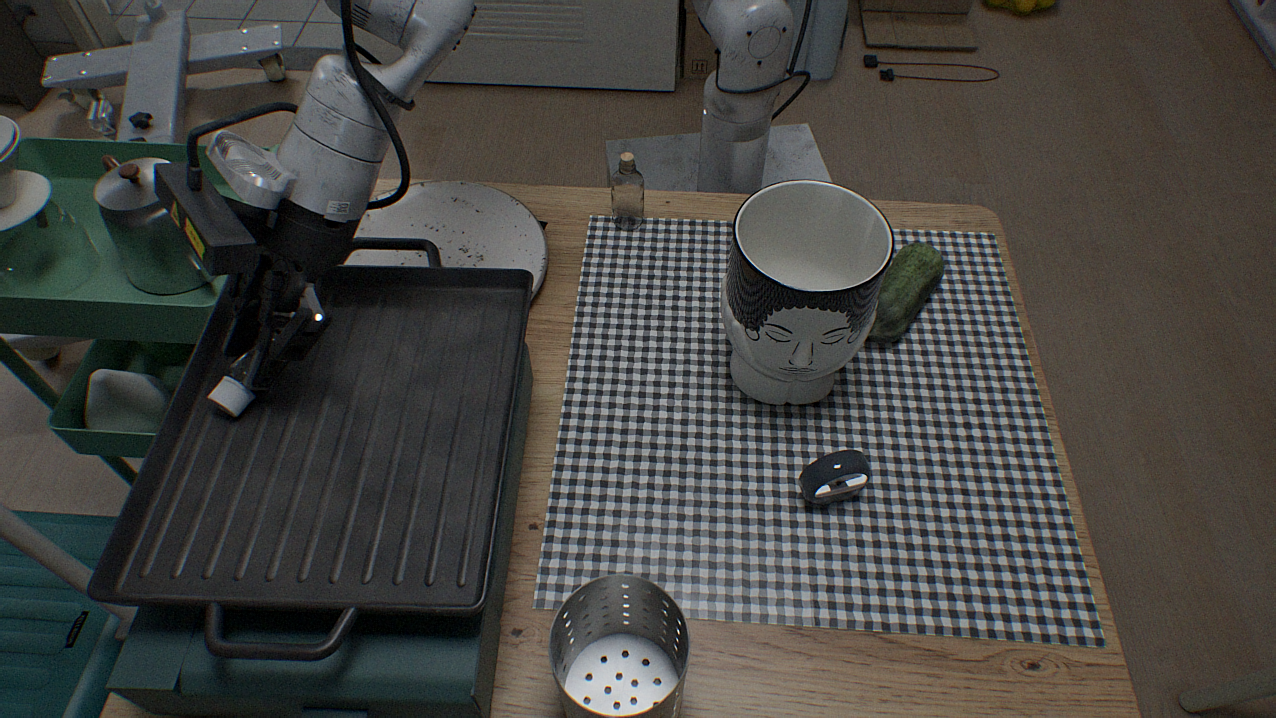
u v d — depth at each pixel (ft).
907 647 2.317
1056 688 2.250
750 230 2.549
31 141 3.560
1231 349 5.918
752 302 2.358
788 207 2.556
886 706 2.222
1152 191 6.931
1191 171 7.085
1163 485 5.256
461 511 2.134
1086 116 7.544
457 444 2.251
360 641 2.032
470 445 2.254
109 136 6.494
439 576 2.028
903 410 2.791
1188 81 7.870
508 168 7.106
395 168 7.105
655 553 2.483
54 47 7.928
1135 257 6.468
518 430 2.518
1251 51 8.172
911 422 2.763
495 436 2.271
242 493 2.165
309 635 2.041
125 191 3.070
